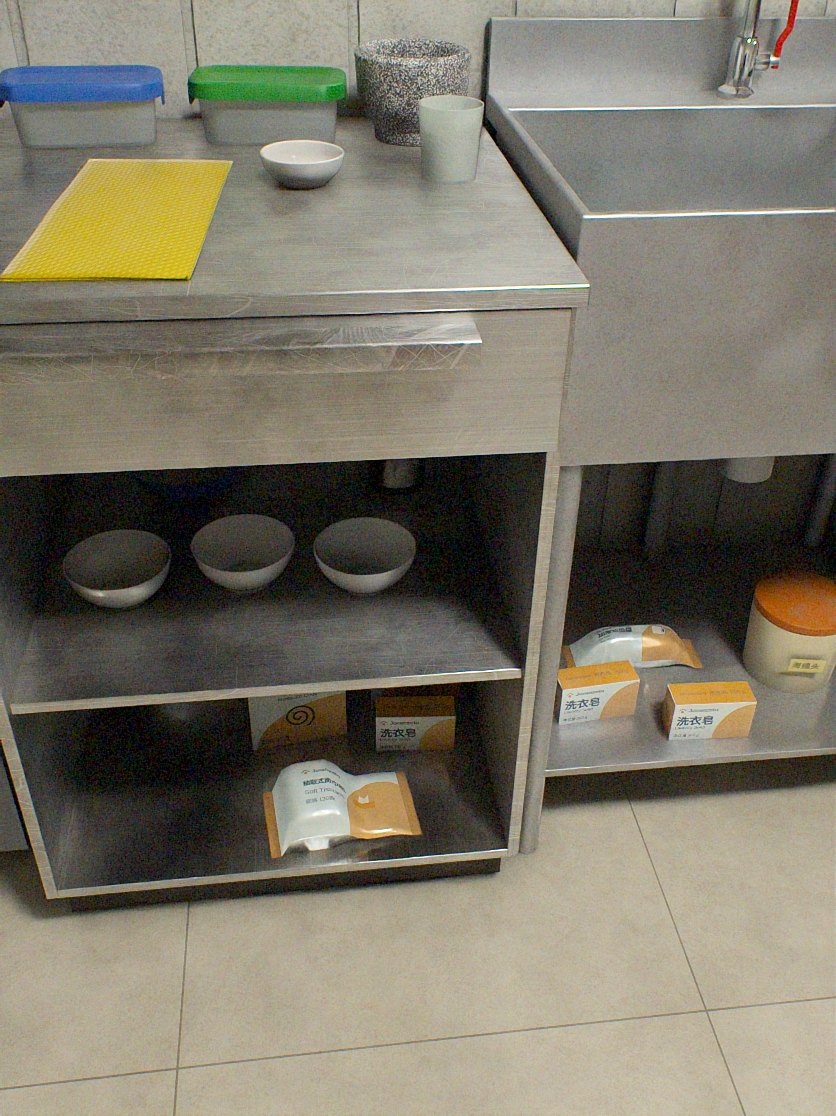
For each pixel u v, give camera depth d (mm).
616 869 1388
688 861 1401
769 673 1443
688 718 1350
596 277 944
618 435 1042
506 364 896
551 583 1148
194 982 1244
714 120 1263
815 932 1317
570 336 909
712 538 1751
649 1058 1180
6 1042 1182
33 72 1165
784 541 1750
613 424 1034
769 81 1321
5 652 1076
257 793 1359
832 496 1683
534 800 1345
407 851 1289
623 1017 1219
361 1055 1176
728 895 1359
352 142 1202
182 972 1255
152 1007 1218
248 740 1435
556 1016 1219
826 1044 1199
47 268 856
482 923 1317
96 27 1212
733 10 1287
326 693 1396
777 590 1439
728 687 1364
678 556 1708
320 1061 1170
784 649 1408
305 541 1328
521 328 879
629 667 1392
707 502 1707
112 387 864
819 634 1378
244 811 1334
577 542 1721
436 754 1421
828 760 1556
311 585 1254
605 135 1257
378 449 928
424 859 1285
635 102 1259
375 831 1295
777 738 1378
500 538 1225
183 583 1252
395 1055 1177
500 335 880
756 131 1277
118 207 987
